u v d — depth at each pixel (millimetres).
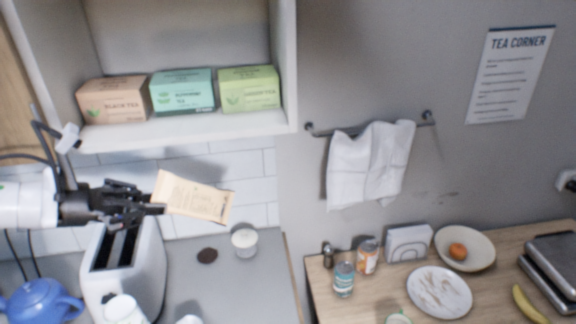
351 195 1120
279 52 746
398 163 1093
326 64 979
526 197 1392
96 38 844
